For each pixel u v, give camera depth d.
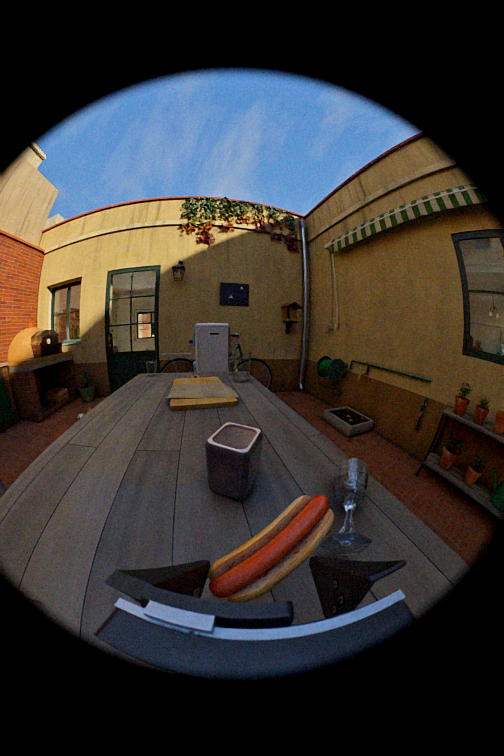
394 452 1.215
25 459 0.763
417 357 1.125
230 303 2.693
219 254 2.471
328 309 2.474
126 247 2.119
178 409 0.611
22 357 1.275
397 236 0.992
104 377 2.544
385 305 1.444
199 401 0.653
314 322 2.885
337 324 2.256
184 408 0.616
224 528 0.198
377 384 1.661
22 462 0.711
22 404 1.279
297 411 2.356
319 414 2.236
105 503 0.200
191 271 2.461
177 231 2.233
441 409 0.842
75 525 0.134
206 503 0.245
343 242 1.694
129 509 0.204
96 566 0.088
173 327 2.617
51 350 1.719
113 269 2.170
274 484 0.290
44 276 1.780
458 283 0.526
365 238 1.438
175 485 0.278
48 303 2.034
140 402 0.658
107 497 0.214
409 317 1.164
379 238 1.237
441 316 0.797
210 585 0.066
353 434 1.620
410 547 0.085
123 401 0.653
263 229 2.424
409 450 1.135
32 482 0.160
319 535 0.095
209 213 2.205
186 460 0.354
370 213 1.188
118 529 0.161
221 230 2.364
